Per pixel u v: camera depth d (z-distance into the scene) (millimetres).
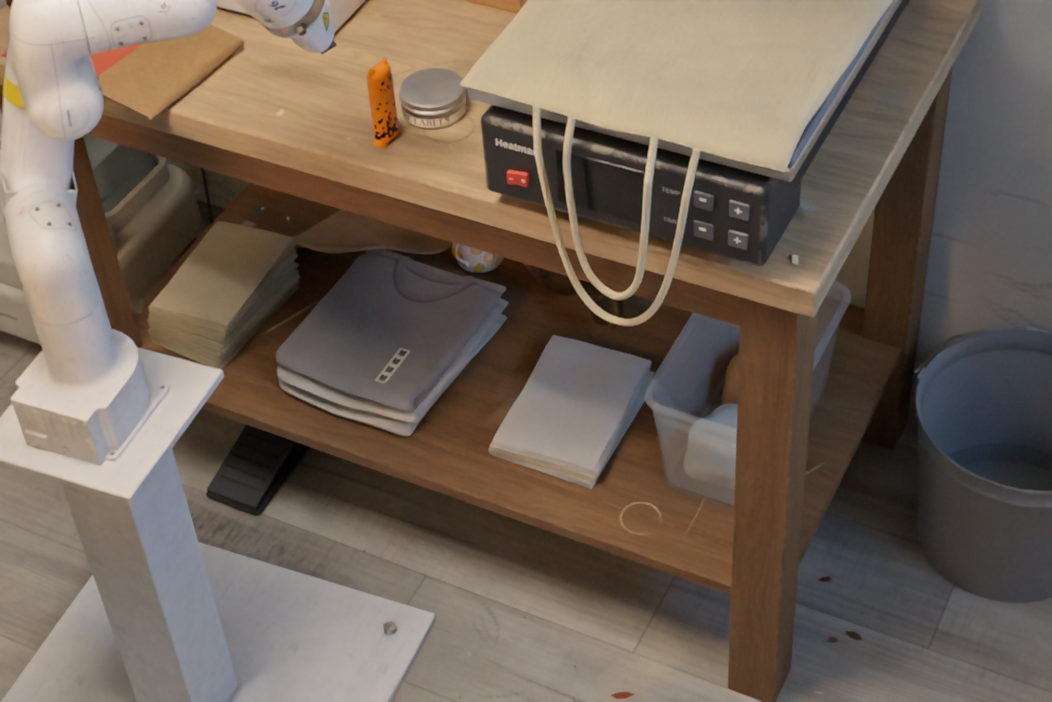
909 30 2256
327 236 2927
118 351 2084
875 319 2661
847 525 2720
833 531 2713
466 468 2552
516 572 2692
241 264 2751
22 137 1970
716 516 2460
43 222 1941
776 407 2100
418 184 2102
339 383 2609
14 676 2609
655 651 2573
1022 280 2612
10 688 2579
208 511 2817
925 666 2527
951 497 2500
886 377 2632
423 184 2098
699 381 2649
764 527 2252
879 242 2562
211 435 2936
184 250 3192
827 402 2603
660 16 2015
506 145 1973
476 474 2543
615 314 2664
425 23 2332
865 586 2635
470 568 2703
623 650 2578
